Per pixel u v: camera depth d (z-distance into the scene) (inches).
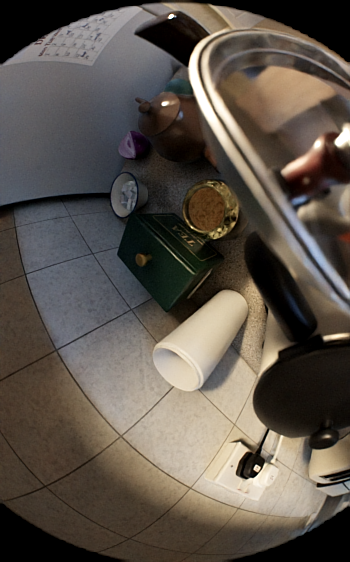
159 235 9.97
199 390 10.37
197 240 11.80
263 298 3.64
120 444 6.01
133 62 5.17
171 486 4.99
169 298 10.48
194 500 4.42
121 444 6.03
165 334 12.05
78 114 7.62
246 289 11.98
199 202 9.55
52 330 8.07
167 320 12.92
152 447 6.57
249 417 10.36
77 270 11.43
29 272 9.06
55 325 8.35
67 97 5.53
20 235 9.98
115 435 6.26
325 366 2.40
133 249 11.10
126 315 11.43
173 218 12.55
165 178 12.90
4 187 7.65
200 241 11.92
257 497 4.18
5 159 5.95
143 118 6.55
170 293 10.29
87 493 2.95
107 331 10.00
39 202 13.12
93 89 6.20
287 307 3.19
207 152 8.01
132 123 11.68
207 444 7.80
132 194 13.38
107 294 11.64
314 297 4.09
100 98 7.39
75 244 12.71
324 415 2.35
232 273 12.29
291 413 3.04
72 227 13.64
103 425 6.35
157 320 12.47
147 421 7.58
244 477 5.28
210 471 6.26
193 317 9.69
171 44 2.22
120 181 14.00
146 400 8.42
